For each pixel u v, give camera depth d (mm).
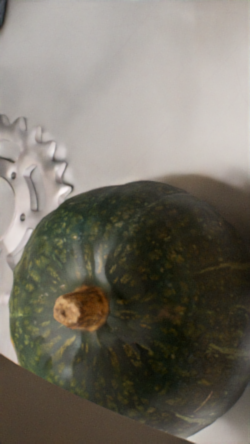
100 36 233
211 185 205
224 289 161
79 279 169
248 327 166
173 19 217
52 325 171
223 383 162
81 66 237
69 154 236
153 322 158
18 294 178
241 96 202
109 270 166
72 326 158
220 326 159
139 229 164
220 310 160
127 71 225
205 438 199
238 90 202
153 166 217
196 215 168
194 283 158
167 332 157
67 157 236
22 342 177
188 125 211
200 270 160
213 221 171
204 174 206
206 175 206
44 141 243
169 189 178
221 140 204
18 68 253
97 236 167
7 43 257
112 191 178
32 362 174
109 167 226
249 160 199
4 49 258
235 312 162
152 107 219
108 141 227
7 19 259
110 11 232
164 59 218
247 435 192
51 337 171
